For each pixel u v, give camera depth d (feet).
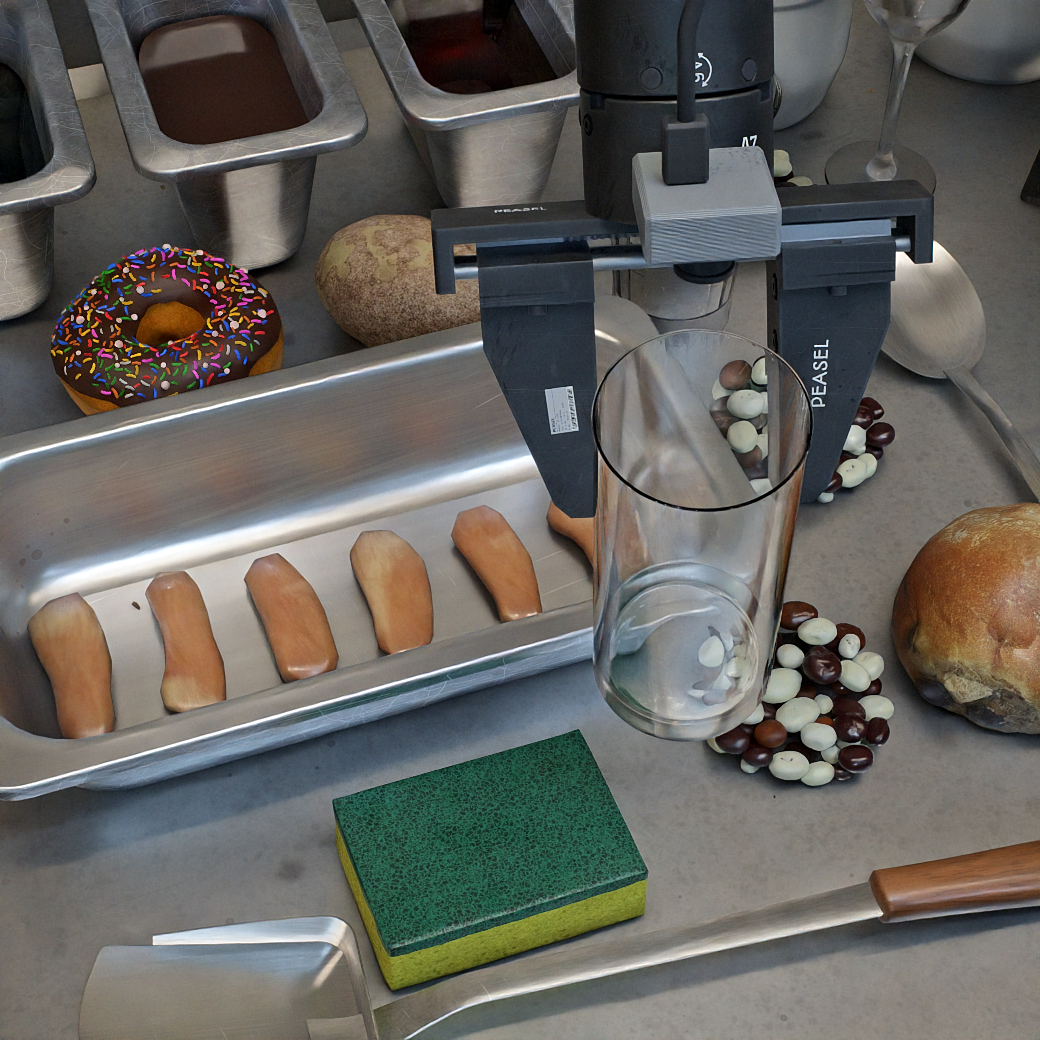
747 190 1.723
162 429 2.713
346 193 3.358
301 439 2.802
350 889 2.471
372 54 3.621
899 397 3.056
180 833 2.520
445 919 2.317
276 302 3.177
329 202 3.342
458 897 2.339
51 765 2.333
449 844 2.390
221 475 2.790
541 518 2.877
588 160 1.925
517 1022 2.354
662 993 2.382
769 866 2.501
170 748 2.355
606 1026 2.352
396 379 2.799
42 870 2.481
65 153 2.901
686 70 1.664
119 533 2.785
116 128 3.468
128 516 2.775
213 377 2.869
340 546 2.836
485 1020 2.355
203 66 3.216
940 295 3.164
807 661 2.609
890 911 2.352
